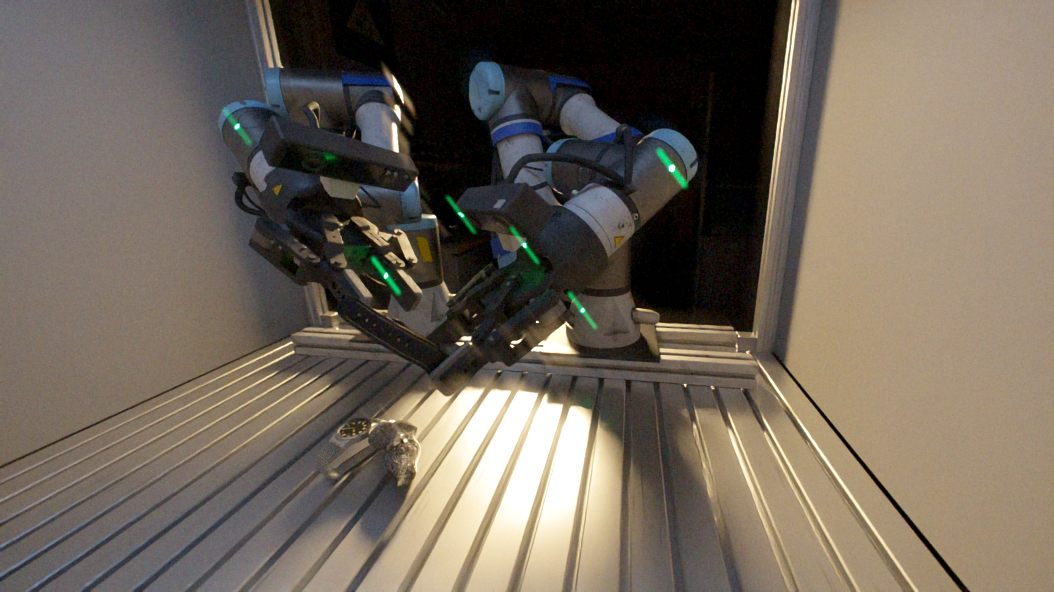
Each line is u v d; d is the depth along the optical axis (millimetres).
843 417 447
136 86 546
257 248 294
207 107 638
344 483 404
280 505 376
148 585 307
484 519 352
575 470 407
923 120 336
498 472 407
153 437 481
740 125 4349
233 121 385
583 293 608
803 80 553
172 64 588
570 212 308
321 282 299
